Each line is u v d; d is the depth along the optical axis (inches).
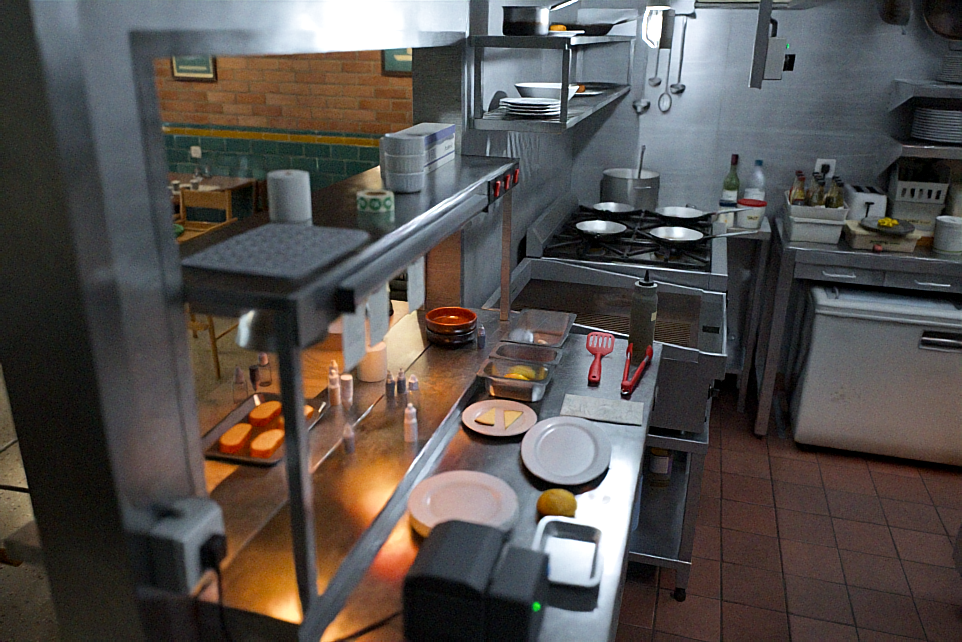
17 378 36.82
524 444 63.96
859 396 128.33
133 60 35.38
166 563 40.32
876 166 140.36
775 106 141.85
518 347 79.19
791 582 103.85
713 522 116.28
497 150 98.97
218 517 42.50
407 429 61.50
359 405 67.77
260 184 184.06
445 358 77.73
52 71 31.05
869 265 124.82
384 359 72.33
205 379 159.90
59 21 31.10
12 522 113.25
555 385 76.28
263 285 40.63
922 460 129.32
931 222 133.50
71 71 31.96
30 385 36.73
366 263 46.57
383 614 46.13
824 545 111.60
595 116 151.33
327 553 48.68
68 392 36.20
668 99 144.60
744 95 142.68
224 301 40.19
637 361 82.18
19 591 99.59
